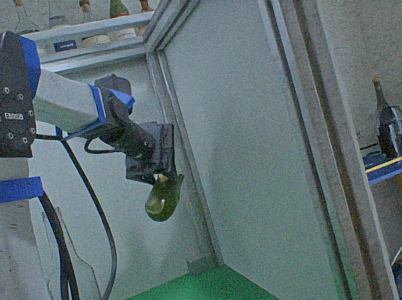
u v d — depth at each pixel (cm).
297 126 41.2
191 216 94.8
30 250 36.9
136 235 91.8
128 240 91.2
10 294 33.5
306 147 41.0
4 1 140.7
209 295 79.2
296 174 52.0
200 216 92.9
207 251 93.0
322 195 41.4
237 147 67.6
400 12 166.0
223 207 83.5
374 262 40.1
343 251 39.8
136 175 77.8
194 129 86.9
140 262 91.8
